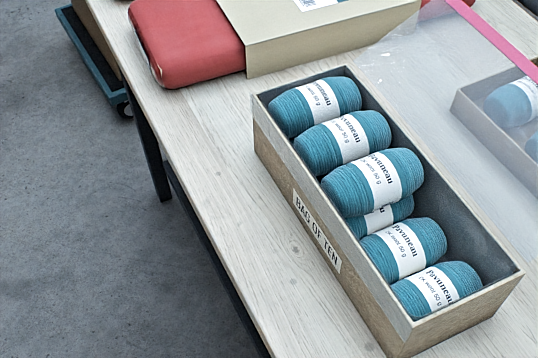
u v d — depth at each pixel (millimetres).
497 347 684
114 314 1661
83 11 2010
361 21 947
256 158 854
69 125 2088
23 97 2172
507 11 1058
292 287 731
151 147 1670
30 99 2166
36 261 1762
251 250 763
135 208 1876
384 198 679
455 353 680
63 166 1978
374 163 681
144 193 1911
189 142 872
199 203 807
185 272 1740
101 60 2045
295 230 781
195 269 1746
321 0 956
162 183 1817
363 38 980
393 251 683
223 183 827
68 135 2060
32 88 2200
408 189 688
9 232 1823
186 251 1782
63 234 1818
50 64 2279
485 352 680
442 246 705
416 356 678
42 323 1644
